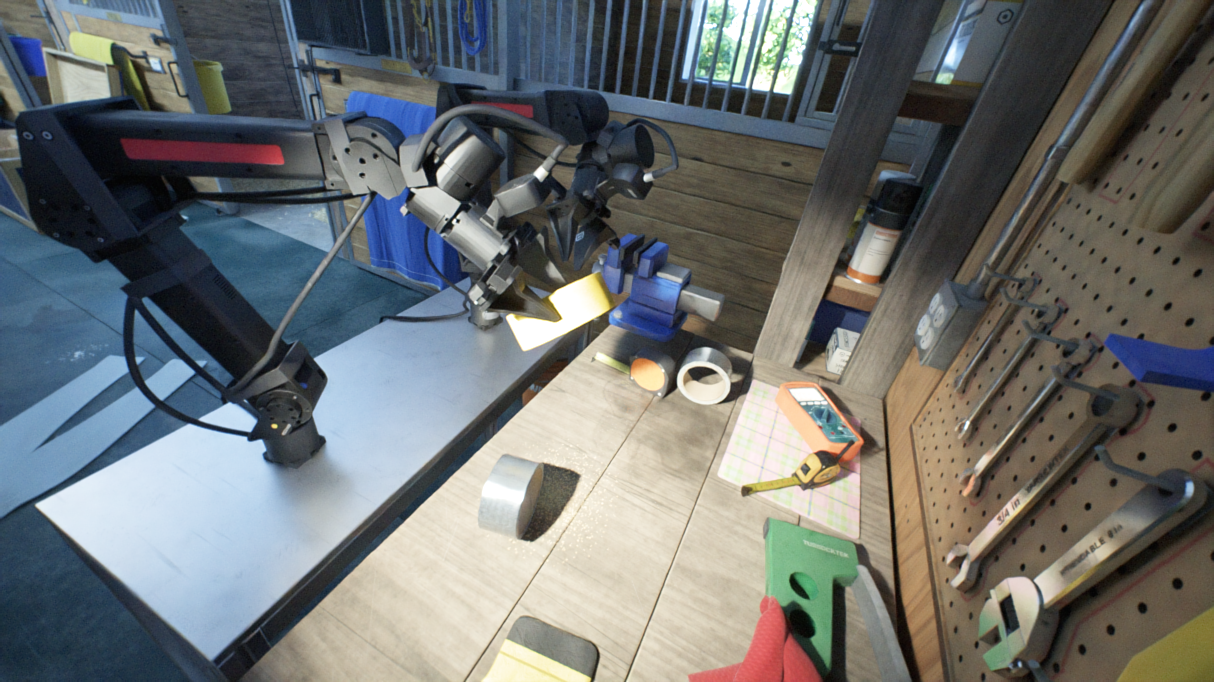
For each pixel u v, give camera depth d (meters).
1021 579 0.322
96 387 1.855
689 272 0.893
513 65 1.926
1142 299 0.327
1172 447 0.265
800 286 0.922
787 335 0.980
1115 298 0.354
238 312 0.502
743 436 0.763
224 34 4.419
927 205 0.768
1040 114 0.657
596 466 0.678
